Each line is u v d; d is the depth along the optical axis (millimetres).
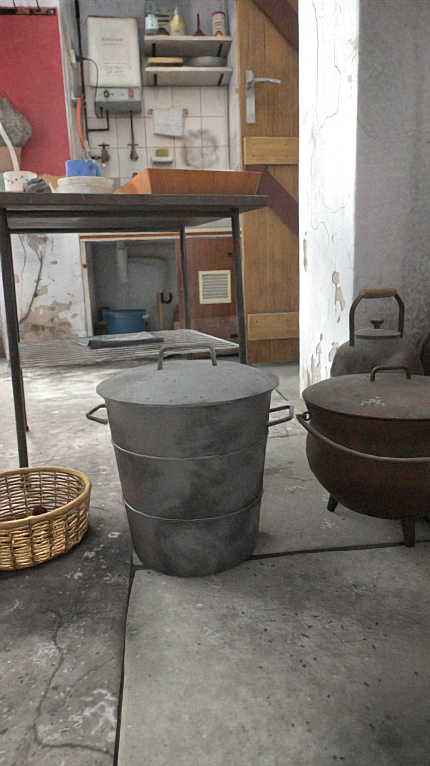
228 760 495
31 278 2577
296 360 2611
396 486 785
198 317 2682
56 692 585
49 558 843
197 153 2975
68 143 2461
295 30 2164
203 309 2679
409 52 1161
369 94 1171
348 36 1193
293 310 2433
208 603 732
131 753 505
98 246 3037
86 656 639
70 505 848
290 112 2247
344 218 1285
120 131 2909
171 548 782
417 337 1302
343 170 1270
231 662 618
